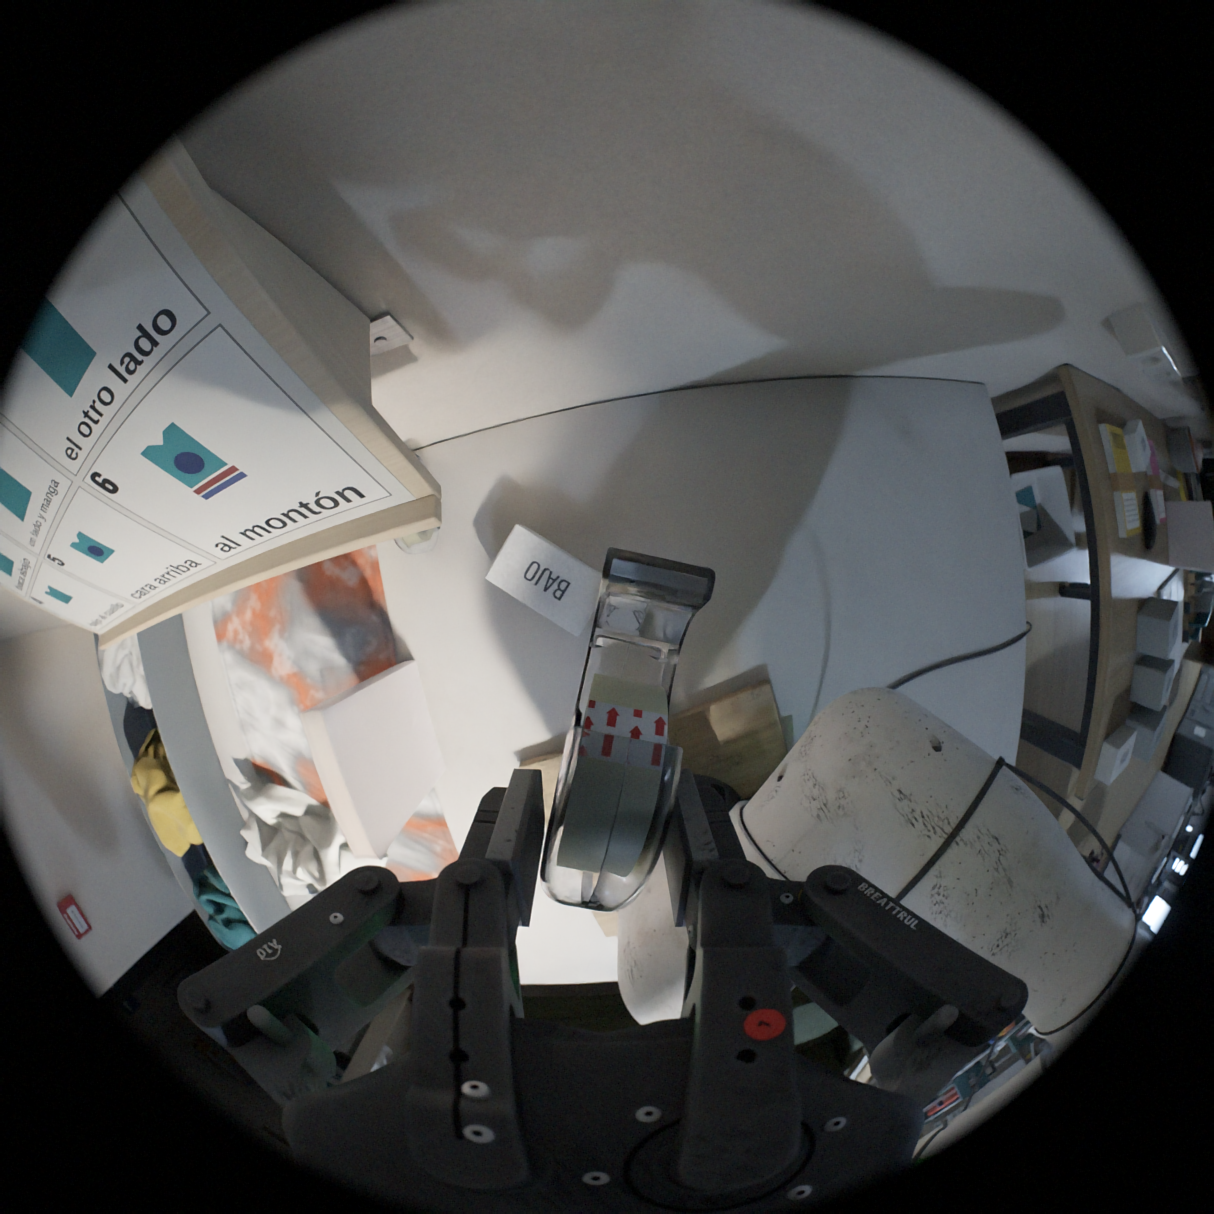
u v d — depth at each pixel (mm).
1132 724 263
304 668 473
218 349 82
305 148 55
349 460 160
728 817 94
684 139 104
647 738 100
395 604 461
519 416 432
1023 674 436
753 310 272
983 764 180
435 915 59
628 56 50
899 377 418
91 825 341
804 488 431
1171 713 1072
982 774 174
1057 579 1120
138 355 60
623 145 108
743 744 445
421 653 465
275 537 197
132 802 548
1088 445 266
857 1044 749
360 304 180
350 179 88
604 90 72
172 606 211
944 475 420
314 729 280
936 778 185
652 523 442
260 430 124
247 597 469
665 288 236
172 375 79
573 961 502
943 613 436
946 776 183
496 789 106
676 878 84
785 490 433
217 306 68
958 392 406
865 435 422
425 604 459
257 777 496
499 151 101
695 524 440
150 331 56
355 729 318
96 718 498
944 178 79
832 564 438
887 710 232
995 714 444
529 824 90
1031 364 297
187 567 192
